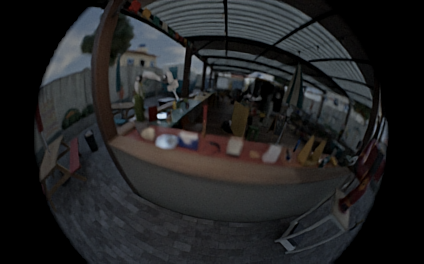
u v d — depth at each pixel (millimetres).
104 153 1566
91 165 1133
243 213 812
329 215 215
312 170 562
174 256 510
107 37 226
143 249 461
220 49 2814
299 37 774
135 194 1088
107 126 573
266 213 803
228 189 602
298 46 1075
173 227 853
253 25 1027
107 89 484
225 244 720
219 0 507
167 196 825
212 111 5096
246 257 531
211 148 826
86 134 1277
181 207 920
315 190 562
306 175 521
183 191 702
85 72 1466
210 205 769
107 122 567
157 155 601
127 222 685
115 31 1785
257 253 553
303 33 597
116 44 2889
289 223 823
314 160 688
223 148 844
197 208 854
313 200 676
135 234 594
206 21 1113
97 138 1931
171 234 762
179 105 1836
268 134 3494
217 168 578
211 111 5076
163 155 612
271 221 942
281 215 864
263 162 726
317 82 2643
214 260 525
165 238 694
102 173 1135
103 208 646
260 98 2432
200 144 858
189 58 1959
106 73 413
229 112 5322
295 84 1382
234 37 1594
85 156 1215
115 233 453
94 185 850
